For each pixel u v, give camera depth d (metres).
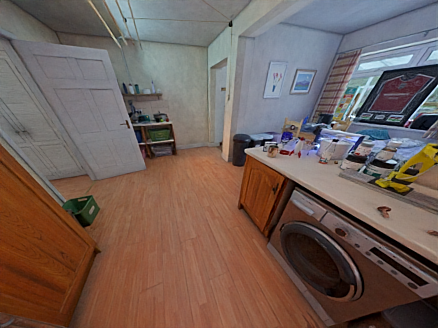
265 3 1.422
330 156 0.958
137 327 0.877
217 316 0.914
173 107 3.352
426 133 1.846
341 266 0.655
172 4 1.616
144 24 2.025
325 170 0.914
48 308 0.745
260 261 1.216
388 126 2.211
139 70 2.764
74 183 2.451
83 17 1.825
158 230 1.528
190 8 1.694
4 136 1.169
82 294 1.033
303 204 0.829
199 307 0.955
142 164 2.801
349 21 2.069
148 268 1.184
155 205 1.894
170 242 1.396
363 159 0.825
